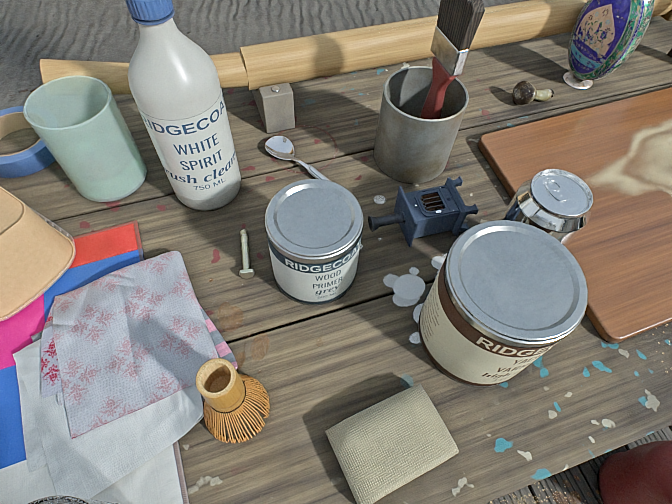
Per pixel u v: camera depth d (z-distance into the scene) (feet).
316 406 1.306
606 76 2.237
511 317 1.057
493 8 1.988
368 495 1.124
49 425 1.222
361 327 1.448
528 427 1.294
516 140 1.892
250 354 1.385
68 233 1.610
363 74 2.179
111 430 1.209
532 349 1.057
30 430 1.228
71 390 1.246
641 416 1.322
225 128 1.456
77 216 1.653
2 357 1.344
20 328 1.396
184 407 1.248
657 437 3.785
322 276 1.308
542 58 2.303
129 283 1.421
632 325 1.434
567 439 1.279
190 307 1.372
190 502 1.162
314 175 1.765
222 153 1.495
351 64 1.886
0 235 1.278
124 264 1.535
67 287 1.480
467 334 1.113
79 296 1.419
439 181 1.809
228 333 1.421
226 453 1.229
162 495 1.159
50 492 1.155
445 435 1.208
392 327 1.451
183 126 1.319
